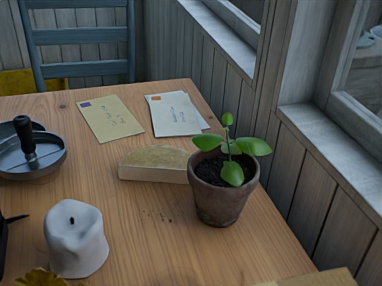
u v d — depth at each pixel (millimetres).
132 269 495
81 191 607
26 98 832
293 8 564
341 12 564
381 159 528
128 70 1322
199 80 1044
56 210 472
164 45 1376
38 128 727
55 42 1223
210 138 503
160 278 486
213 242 536
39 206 577
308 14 569
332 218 546
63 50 1665
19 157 624
